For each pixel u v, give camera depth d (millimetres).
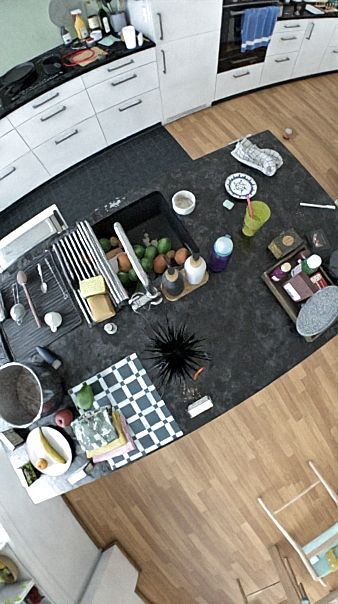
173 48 1457
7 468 1298
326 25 1606
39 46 1353
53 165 1938
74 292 975
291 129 2188
